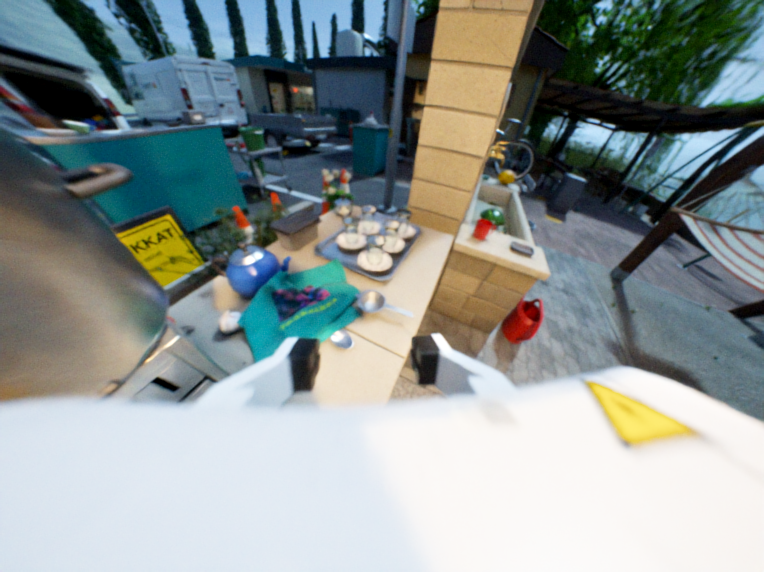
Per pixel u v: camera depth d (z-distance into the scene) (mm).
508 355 1186
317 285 541
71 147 922
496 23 480
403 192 3284
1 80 3294
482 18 485
